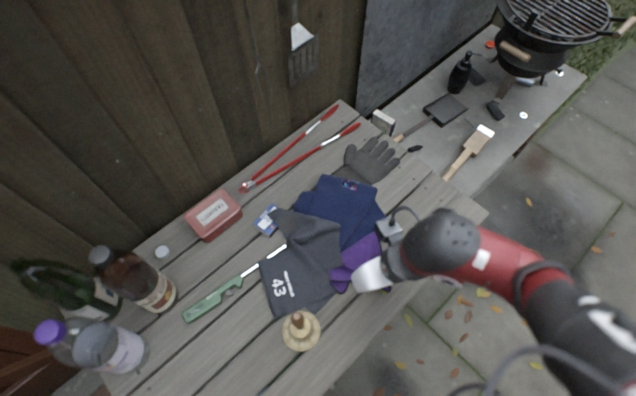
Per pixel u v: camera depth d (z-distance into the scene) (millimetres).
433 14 1231
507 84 1409
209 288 864
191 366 784
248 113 929
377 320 830
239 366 784
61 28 530
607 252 1680
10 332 923
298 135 1081
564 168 1899
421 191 991
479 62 1557
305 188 994
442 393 1407
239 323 826
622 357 334
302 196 951
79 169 700
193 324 825
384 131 1351
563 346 388
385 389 1412
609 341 356
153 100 706
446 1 1237
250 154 1058
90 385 1275
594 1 1214
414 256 578
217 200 927
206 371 779
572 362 324
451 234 530
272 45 835
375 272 702
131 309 840
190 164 897
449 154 1329
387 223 758
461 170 1296
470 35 1669
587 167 1903
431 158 1320
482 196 1819
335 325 825
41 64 535
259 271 884
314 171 1021
